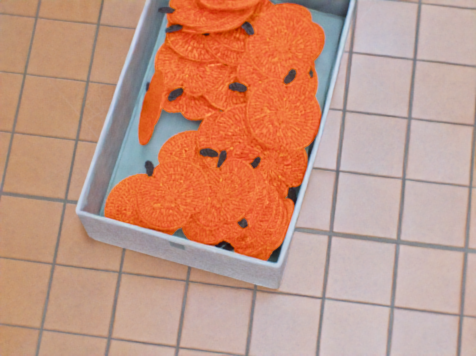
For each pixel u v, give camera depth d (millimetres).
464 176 1861
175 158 1863
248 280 1802
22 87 1935
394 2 1964
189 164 1837
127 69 1789
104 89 1928
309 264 1822
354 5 1894
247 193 1768
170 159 1863
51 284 1825
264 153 1825
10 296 1819
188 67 1863
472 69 1921
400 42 1940
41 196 1873
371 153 1878
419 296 1800
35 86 1933
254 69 1832
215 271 1809
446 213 1842
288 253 1820
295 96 1825
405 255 1822
